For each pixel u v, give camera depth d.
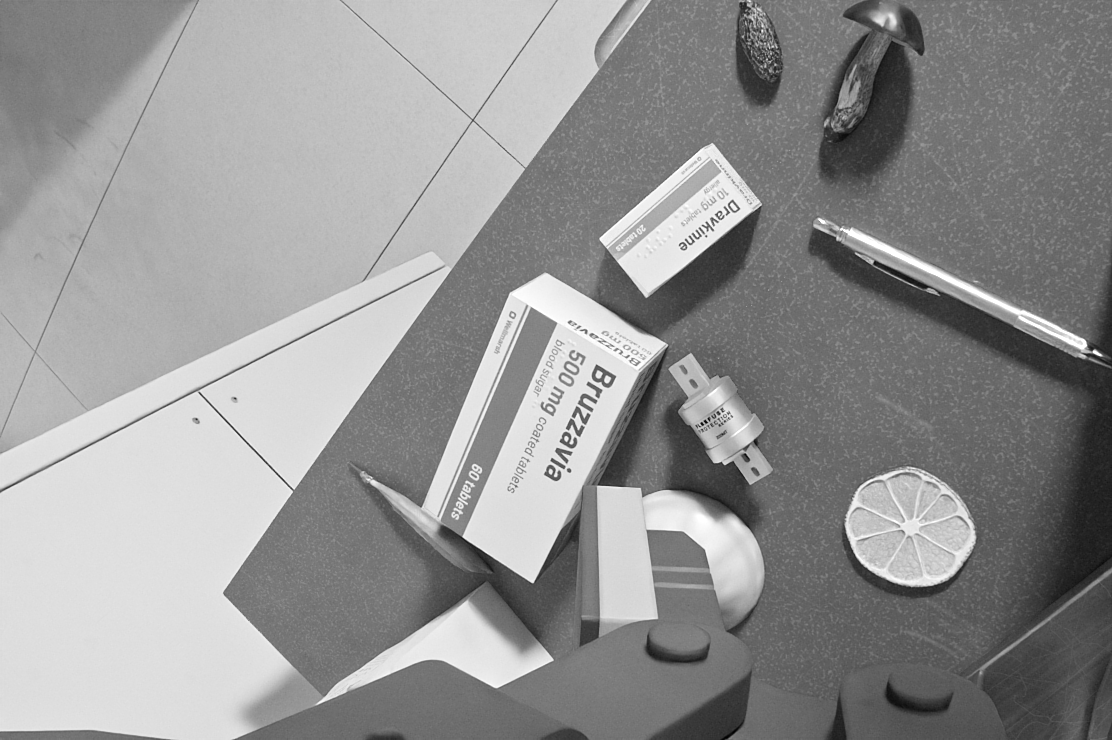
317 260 1.753
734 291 0.513
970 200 0.456
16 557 0.841
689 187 0.489
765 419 0.526
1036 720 0.499
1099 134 0.425
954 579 0.510
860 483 0.515
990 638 0.512
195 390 1.094
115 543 0.909
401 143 1.625
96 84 1.837
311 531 0.670
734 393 0.510
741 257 0.506
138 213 1.884
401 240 1.676
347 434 0.634
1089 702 0.485
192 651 0.883
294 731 0.064
